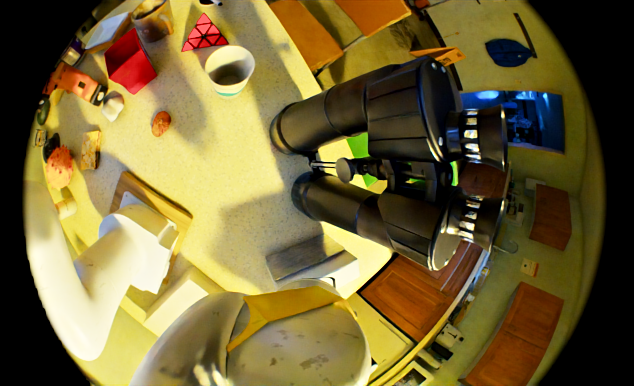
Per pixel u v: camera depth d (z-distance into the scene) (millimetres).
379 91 99
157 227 209
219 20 209
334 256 341
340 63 1100
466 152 80
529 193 1407
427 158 99
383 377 732
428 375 648
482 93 2867
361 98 123
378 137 116
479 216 85
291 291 116
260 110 307
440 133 85
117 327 159
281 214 369
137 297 238
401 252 144
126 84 140
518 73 840
